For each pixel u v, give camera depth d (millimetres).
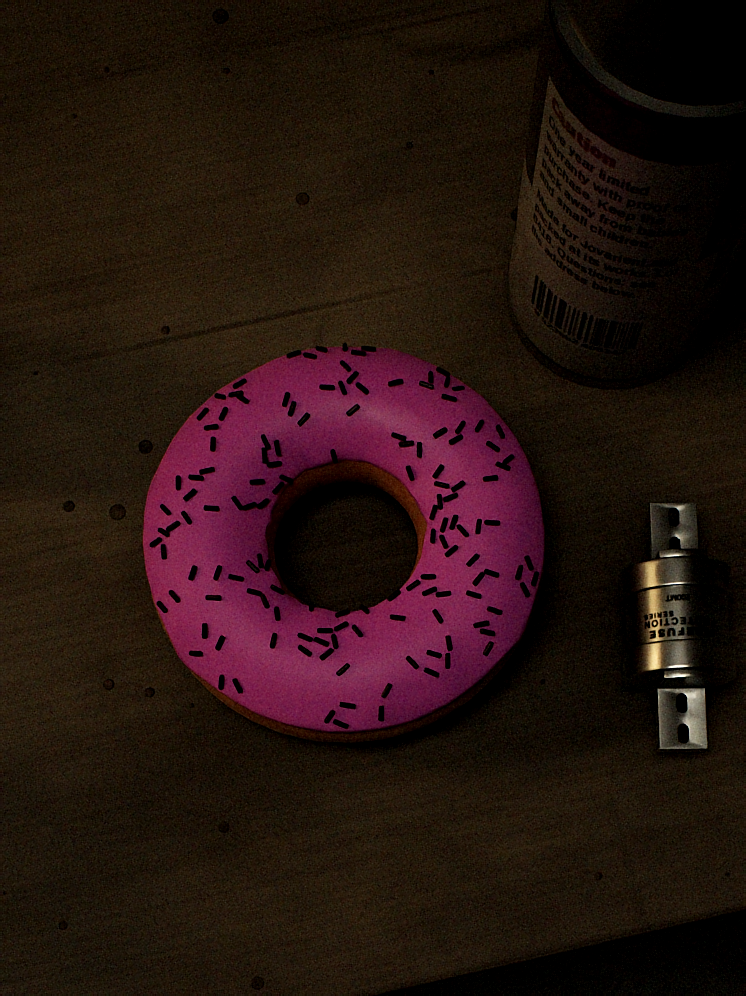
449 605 364
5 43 429
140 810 391
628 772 391
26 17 430
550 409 408
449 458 371
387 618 366
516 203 419
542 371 410
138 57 427
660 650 369
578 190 323
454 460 370
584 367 399
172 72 427
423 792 391
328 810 391
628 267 343
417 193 419
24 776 393
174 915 387
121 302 415
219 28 429
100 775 393
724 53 275
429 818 390
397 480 380
